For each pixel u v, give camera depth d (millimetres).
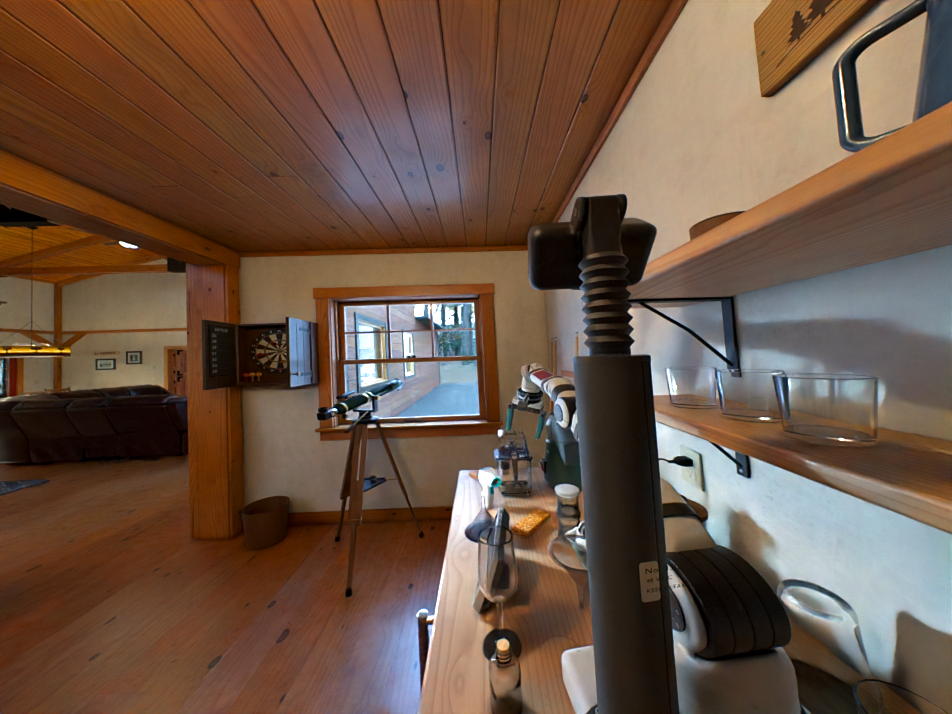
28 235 6189
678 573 259
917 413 349
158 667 1138
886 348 372
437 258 2208
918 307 343
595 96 942
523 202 1586
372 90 895
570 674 283
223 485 1968
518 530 734
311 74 839
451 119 1015
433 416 2236
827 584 453
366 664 1124
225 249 2033
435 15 704
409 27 728
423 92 908
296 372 1844
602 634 204
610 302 209
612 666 199
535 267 264
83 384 7820
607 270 211
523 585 573
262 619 1335
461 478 1084
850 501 418
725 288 505
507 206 1623
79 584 1588
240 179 1308
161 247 1703
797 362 477
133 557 1799
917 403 348
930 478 233
